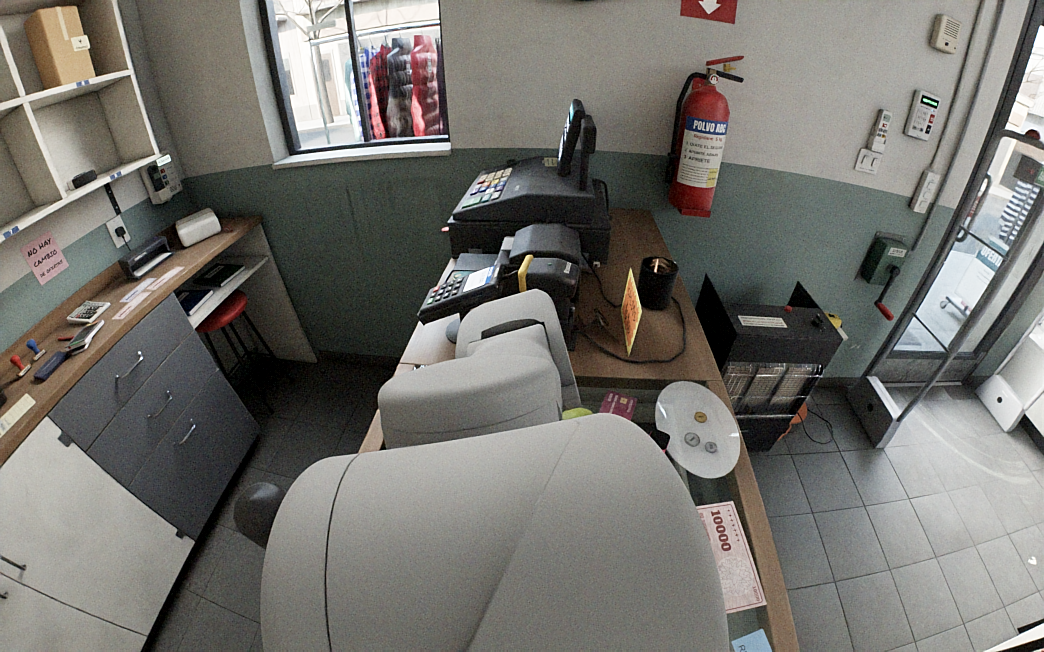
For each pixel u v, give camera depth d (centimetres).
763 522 43.8
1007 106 78.1
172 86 110.0
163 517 92.5
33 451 52.3
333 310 177.9
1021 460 117.0
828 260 134.7
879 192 113.3
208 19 95.0
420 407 10.6
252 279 165.8
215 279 137.7
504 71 108.5
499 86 111.6
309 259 160.1
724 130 98.7
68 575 54.1
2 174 56.8
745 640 32.2
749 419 130.9
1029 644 34.4
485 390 10.8
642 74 104.7
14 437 47.6
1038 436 120.4
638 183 127.4
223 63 106.1
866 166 108.0
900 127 96.9
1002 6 57.8
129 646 65.4
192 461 109.3
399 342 186.5
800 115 103.6
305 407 173.4
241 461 142.2
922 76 83.9
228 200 143.4
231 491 132.8
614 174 126.4
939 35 71.4
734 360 113.3
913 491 121.7
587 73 106.6
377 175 133.7
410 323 177.9
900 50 81.3
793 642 30.8
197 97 113.8
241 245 153.7
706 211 112.3
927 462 131.6
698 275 147.2
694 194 110.8
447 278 93.4
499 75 109.4
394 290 166.7
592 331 77.5
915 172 105.0
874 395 149.2
